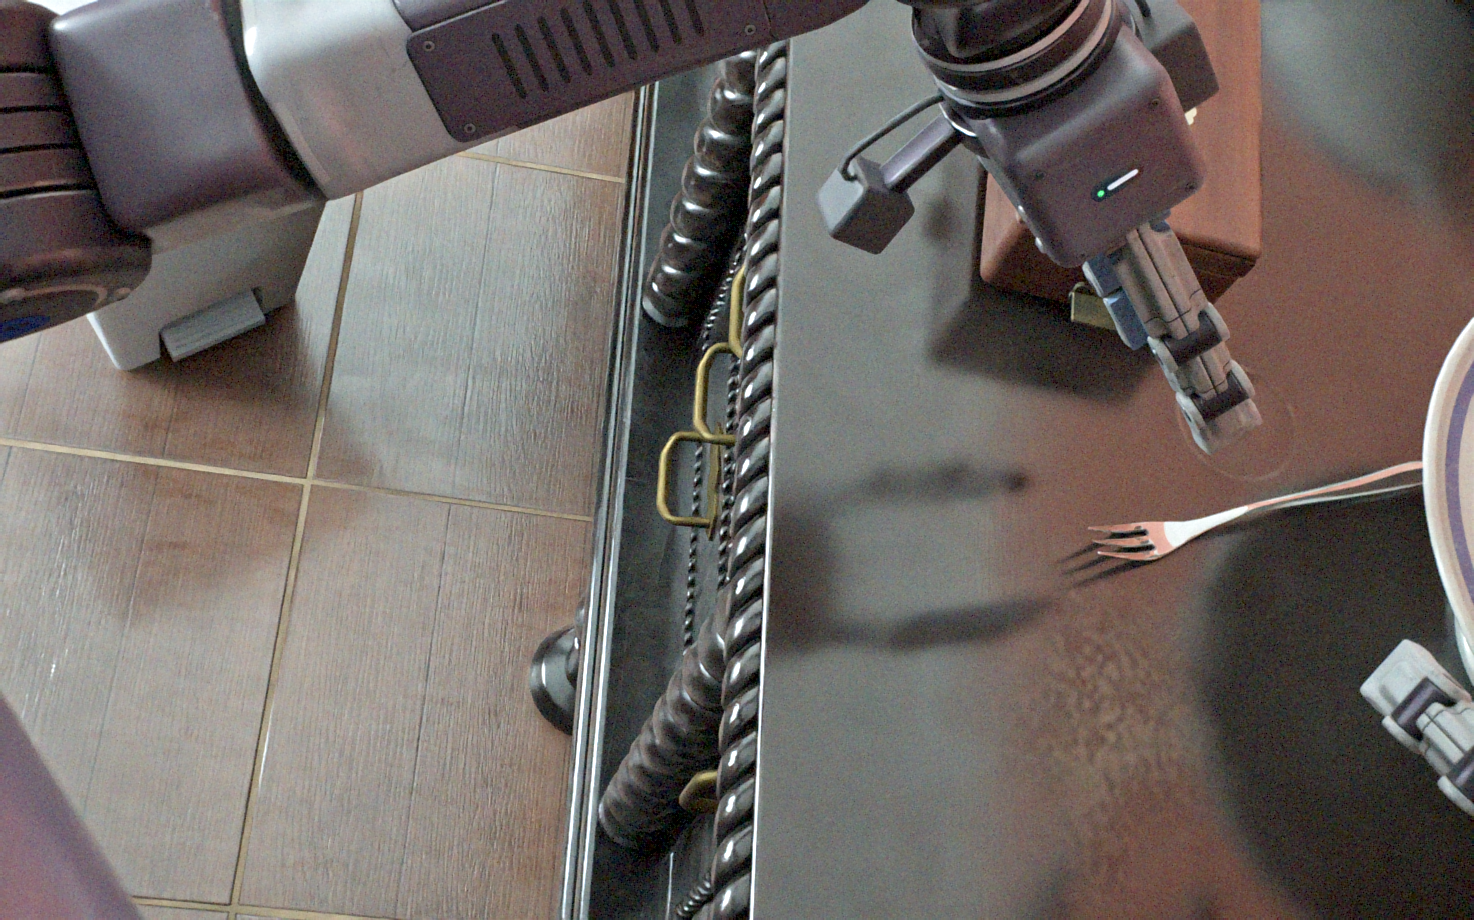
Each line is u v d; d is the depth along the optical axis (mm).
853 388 801
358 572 1717
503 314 1877
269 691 1649
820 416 790
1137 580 790
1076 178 567
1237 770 759
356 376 1808
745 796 710
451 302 1870
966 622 762
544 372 1858
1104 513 801
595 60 518
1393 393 869
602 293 1916
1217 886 734
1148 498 810
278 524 1720
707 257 1388
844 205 604
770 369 800
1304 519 824
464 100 519
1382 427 858
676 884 1215
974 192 865
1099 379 833
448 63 508
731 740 727
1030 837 725
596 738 1321
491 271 1897
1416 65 973
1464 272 914
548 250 1925
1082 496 803
